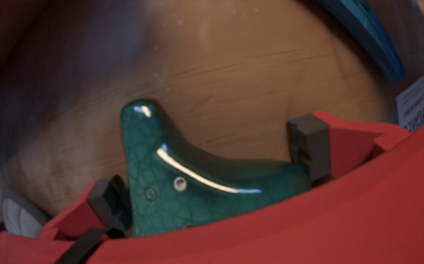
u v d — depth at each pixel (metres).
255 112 0.077
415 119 0.080
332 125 0.055
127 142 0.062
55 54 0.065
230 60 0.071
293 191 0.054
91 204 0.061
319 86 0.075
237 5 0.065
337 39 0.069
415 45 0.065
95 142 0.078
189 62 0.071
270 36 0.069
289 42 0.069
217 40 0.069
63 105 0.072
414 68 0.070
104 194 0.061
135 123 0.060
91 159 0.080
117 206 0.068
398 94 0.076
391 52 0.055
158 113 0.062
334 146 0.056
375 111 0.078
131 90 0.073
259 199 0.052
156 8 0.064
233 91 0.075
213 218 0.054
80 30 0.063
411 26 0.060
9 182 0.084
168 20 0.066
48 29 0.060
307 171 0.063
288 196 0.053
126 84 0.072
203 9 0.065
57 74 0.068
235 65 0.072
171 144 0.061
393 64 0.057
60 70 0.068
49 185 0.084
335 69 0.073
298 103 0.076
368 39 0.058
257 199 0.052
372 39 0.056
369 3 0.061
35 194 0.086
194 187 0.056
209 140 0.079
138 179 0.060
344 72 0.073
